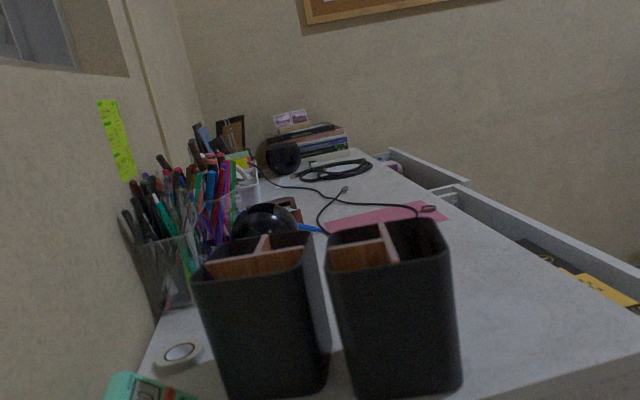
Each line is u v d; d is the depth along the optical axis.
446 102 1.530
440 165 1.577
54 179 0.384
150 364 0.448
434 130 1.545
